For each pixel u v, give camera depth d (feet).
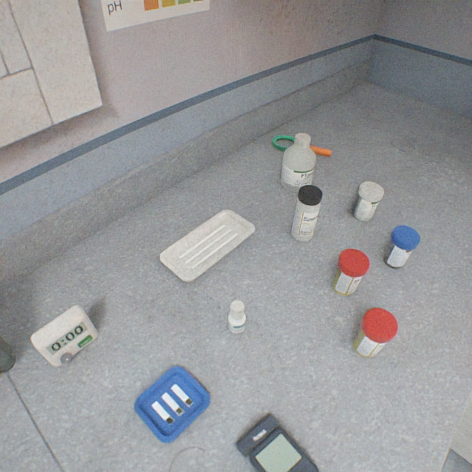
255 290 1.731
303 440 1.222
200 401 1.318
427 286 1.748
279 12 2.279
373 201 1.966
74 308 1.377
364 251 1.928
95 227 1.982
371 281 1.774
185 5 1.708
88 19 1.390
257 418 1.284
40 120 1.375
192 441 1.217
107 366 1.422
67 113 1.455
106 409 1.290
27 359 1.423
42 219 1.709
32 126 1.362
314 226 1.920
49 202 1.724
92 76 1.452
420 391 1.347
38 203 1.675
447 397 1.324
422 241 1.990
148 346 1.499
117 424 1.250
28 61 1.222
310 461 1.125
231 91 2.357
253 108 2.650
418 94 3.607
